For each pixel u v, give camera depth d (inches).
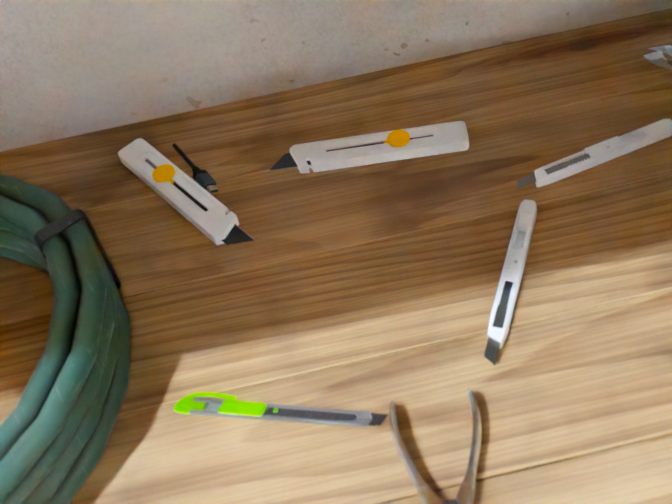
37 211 26.81
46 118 34.39
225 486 23.18
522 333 25.39
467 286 26.78
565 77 32.97
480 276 26.99
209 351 26.23
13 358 26.90
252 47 34.00
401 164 30.77
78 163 32.81
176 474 23.59
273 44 34.08
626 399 23.57
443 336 25.63
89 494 23.48
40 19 31.69
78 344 23.06
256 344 26.21
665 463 22.22
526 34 35.91
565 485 22.12
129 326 26.10
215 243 29.04
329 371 25.26
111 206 31.01
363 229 28.87
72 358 22.78
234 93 35.21
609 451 22.61
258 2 32.81
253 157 31.92
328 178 30.71
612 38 34.25
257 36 33.73
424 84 33.64
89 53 32.91
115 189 31.60
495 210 28.78
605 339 24.93
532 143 30.73
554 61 33.69
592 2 35.49
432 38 35.22
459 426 23.59
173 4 32.25
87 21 32.07
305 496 22.73
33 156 33.39
